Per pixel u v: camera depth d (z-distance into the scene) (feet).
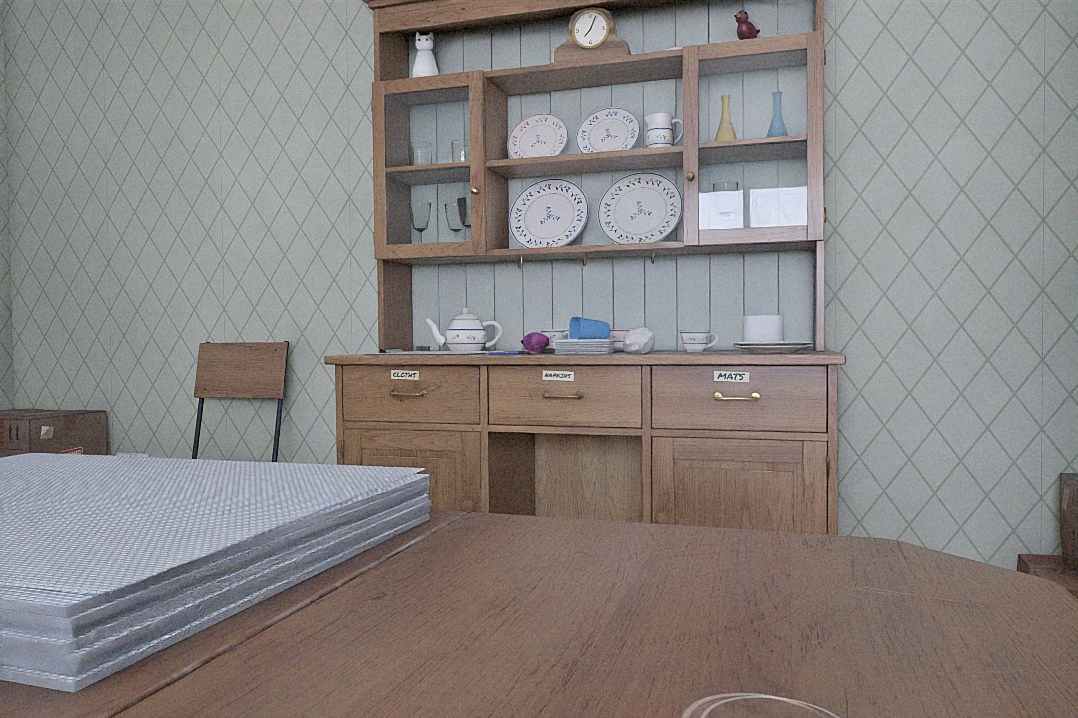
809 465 6.338
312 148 9.275
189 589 1.596
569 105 8.249
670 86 7.941
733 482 6.523
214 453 9.805
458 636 1.569
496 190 8.113
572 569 2.011
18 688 1.350
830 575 1.948
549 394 6.947
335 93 9.166
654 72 7.730
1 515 1.974
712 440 6.556
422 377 7.306
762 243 7.101
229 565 1.684
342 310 9.223
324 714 1.249
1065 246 7.074
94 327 10.293
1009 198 7.192
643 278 8.077
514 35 8.401
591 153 7.532
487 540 2.301
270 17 9.388
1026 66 7.121
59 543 1.695
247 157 9.539
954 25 7.280
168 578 1.532
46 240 10.484
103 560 1.561
